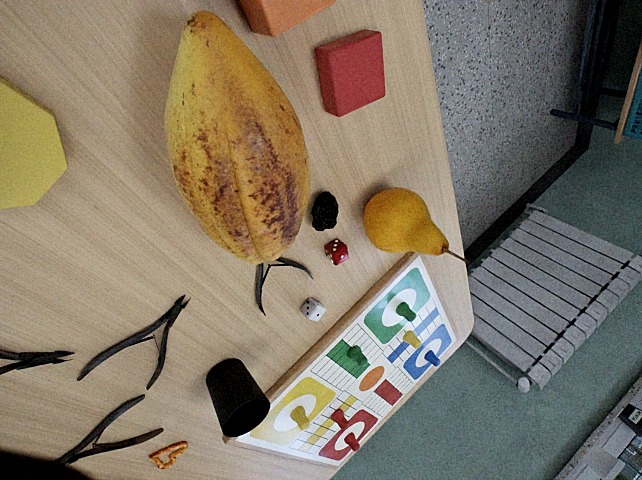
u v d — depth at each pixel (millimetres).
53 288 260
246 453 513
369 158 377
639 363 1563
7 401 280
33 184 214
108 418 337
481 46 1438
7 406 282
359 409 631
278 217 233
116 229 265
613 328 1675
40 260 247
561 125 2145
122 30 214
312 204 363
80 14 201
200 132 193
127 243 275
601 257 1764
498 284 1869
